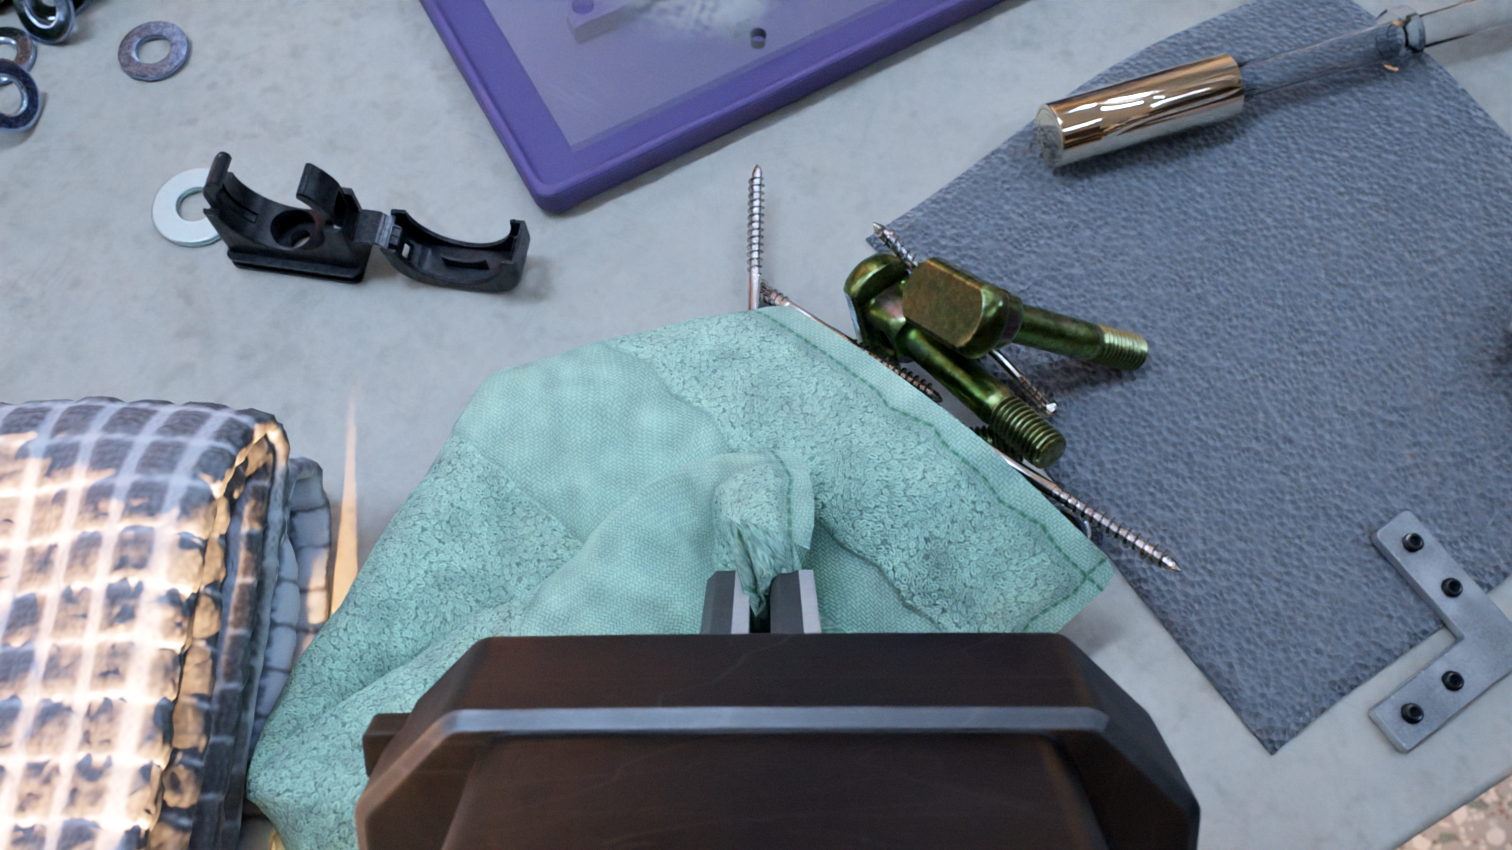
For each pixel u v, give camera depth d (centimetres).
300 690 28.0
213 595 25.7
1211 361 34.0
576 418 30.4
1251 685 30.7
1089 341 32.0
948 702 17.5
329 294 35.4
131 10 39.3
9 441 26.6
